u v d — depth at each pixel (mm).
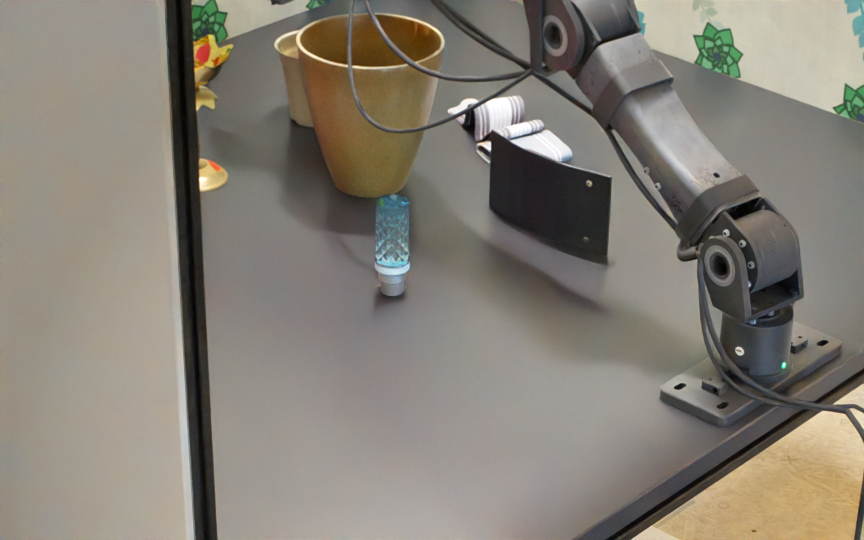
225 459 1815
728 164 1939
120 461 1382
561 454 1851
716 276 1910
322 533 1734
